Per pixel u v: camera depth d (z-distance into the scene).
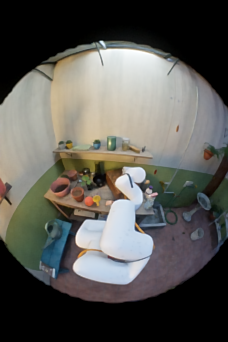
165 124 0.652
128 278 0.095
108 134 0.798
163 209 1.461
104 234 0.158
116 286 0.398
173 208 1.519
